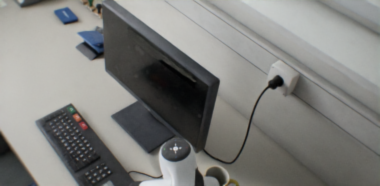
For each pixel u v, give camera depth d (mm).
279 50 1204
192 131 1166
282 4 996
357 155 1161
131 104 1432
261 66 1265
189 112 1132
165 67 1122
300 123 1284
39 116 1349
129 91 1362
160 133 1349
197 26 1430
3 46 1596
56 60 1576
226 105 1517
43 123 1304
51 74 1512
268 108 1372
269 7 976
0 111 1342
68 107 1360
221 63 1466
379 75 823
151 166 1259
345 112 1090
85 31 1632
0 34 1650
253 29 1269
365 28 963
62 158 1219
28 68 1520
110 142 1308
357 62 848
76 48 1649
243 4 982
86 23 1794
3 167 2003
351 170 1203
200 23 1410
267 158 1349
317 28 932
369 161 1137
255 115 1441
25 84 1454
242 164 1315
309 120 1249
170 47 1099
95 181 1171
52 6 1858
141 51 1181
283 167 1329
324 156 1264
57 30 1725
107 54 1359
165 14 1609
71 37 1701
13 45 1609
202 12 1376
